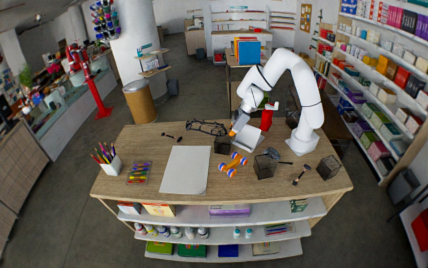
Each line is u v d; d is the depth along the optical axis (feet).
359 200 4.788
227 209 2.742
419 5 2.069
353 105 6.657
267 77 2.215
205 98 10.744
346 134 5.356
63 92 10.492
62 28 30.359
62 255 3.930
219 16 13.855
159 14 31.526
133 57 8.510
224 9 13.385
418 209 3.113
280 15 13.361
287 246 3.907
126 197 2.417
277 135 3.189
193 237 3.484
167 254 3.905
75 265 3.764
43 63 30.418
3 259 2.907
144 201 2.418
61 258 3.837
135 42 8.040
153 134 3.498
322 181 2.336
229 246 4.057
